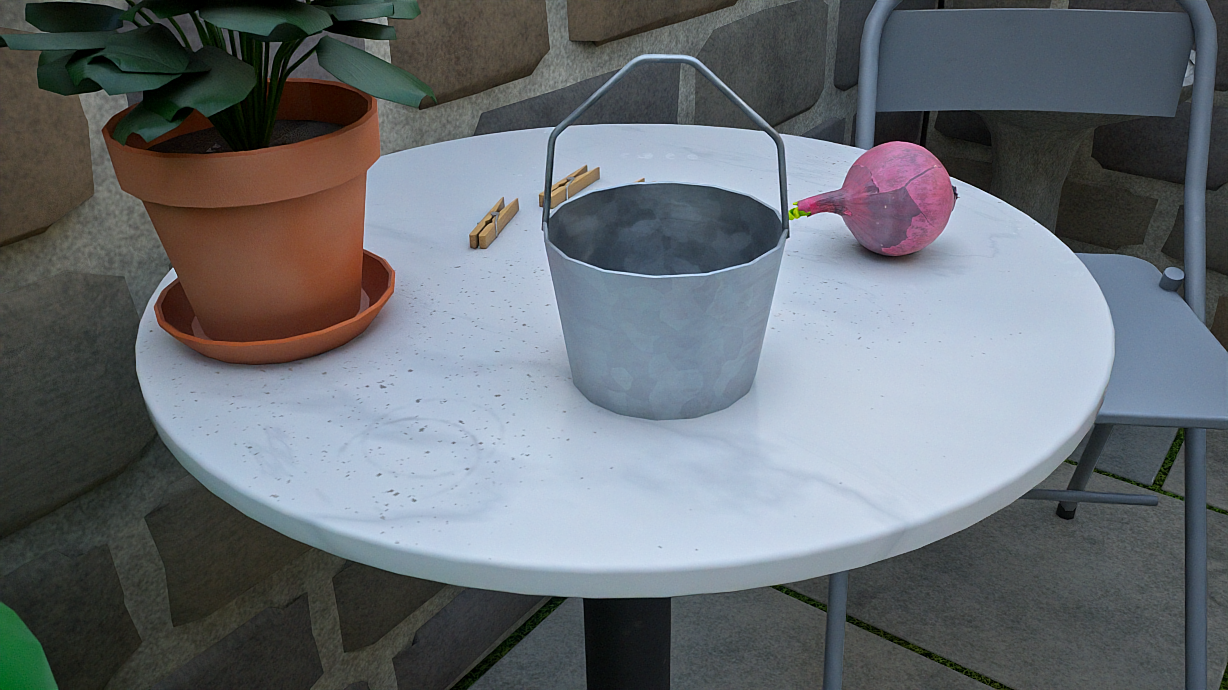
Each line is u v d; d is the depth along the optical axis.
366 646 1.162
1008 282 0.661
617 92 1.231
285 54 0.559
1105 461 1.713
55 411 0.776
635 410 0.531
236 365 0.586
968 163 2.081
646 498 0.476
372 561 0.461
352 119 0.619
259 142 0.582
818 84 1.654
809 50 1.596
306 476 0.495
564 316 0.533
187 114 0.487
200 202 0.523
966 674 1.331
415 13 0.587
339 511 0.471
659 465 0.498
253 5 0.480
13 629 0.217
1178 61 1.239
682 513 0.466
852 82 1.764
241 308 0.573
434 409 0.543
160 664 0.936
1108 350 0.586
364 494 0.482
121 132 0.486
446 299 0.653
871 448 0.507
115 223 0.784
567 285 0.510
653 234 0.594
